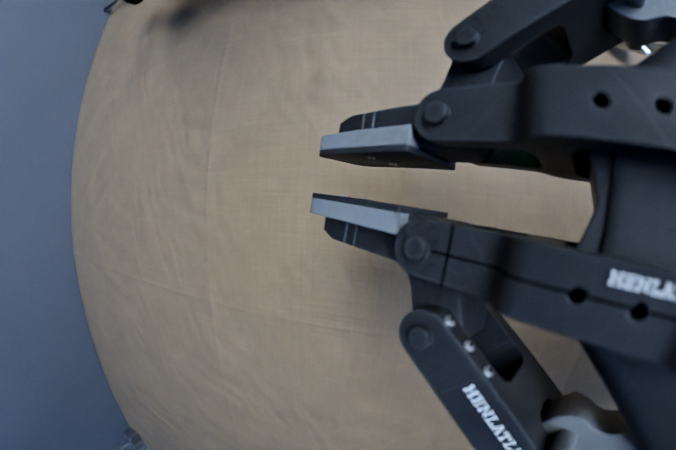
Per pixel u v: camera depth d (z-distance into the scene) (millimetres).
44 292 306
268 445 302
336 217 72
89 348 394
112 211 329
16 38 149
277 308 267
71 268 377
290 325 266
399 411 247
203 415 328
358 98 229
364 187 235
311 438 280
